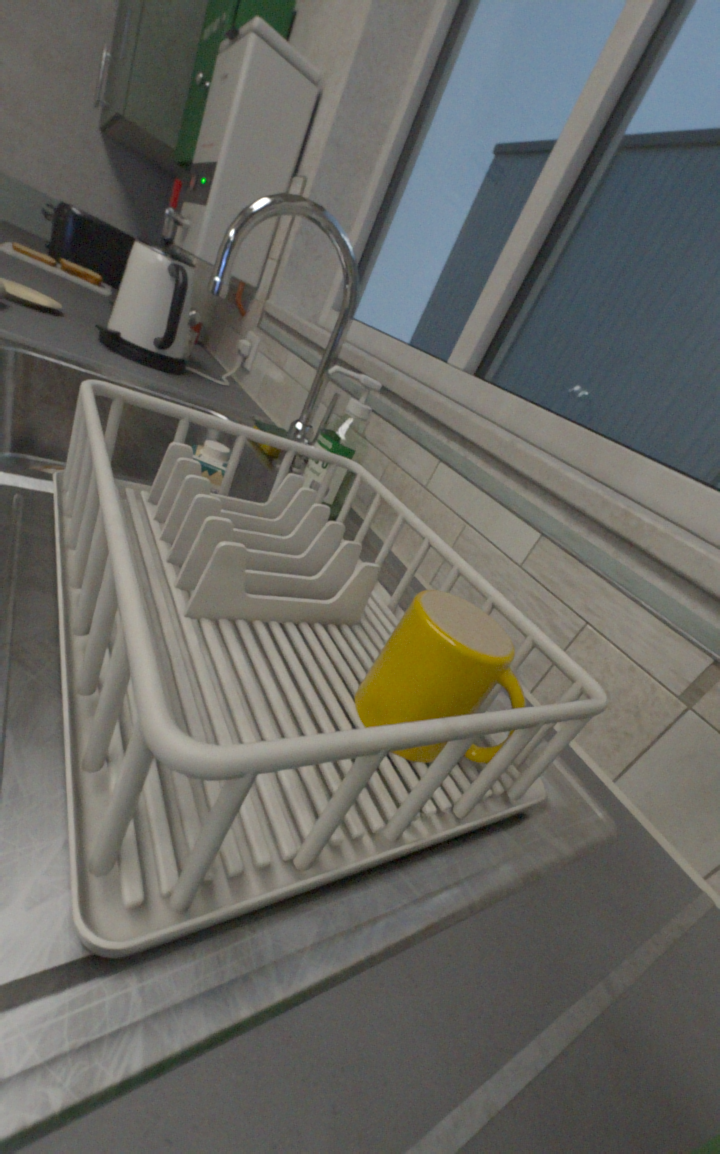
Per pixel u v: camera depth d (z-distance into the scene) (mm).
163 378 983
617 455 603
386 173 1101
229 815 169
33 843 212
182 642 351
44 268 1458
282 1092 177
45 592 342
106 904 200
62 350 836
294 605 394
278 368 1111
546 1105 210
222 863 234
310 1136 171
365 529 560
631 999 271
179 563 403
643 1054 247
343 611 427
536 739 363
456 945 252
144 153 2020
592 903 317
